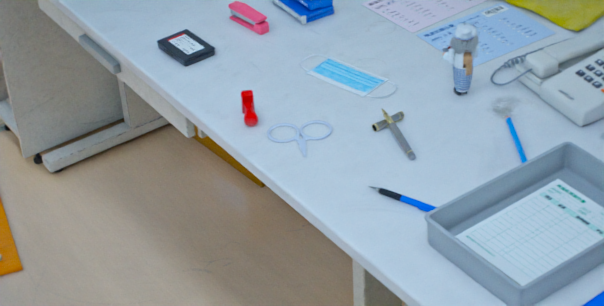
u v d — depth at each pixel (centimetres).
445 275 157.7
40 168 307.3
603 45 195.0
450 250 158.5
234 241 278.7
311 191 174.5
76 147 306.4
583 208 166.1
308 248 275.1
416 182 174.9
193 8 223.1
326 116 190.5
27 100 297.9
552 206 166.9
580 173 172.5
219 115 192.5
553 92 187.6
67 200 295.3
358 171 177.9
